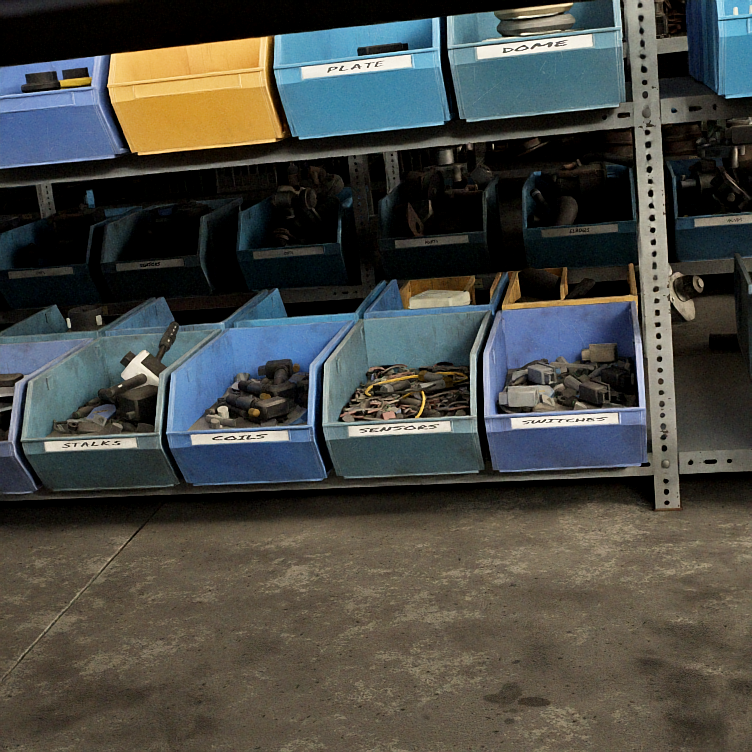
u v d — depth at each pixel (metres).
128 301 3.875
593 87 1.877
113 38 0.625
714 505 2.131
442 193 3.943
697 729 1.476
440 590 1.923
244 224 3.789
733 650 1.647
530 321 2.352
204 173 6.410
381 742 1.523
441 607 1.865
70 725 1.641
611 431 2.003
